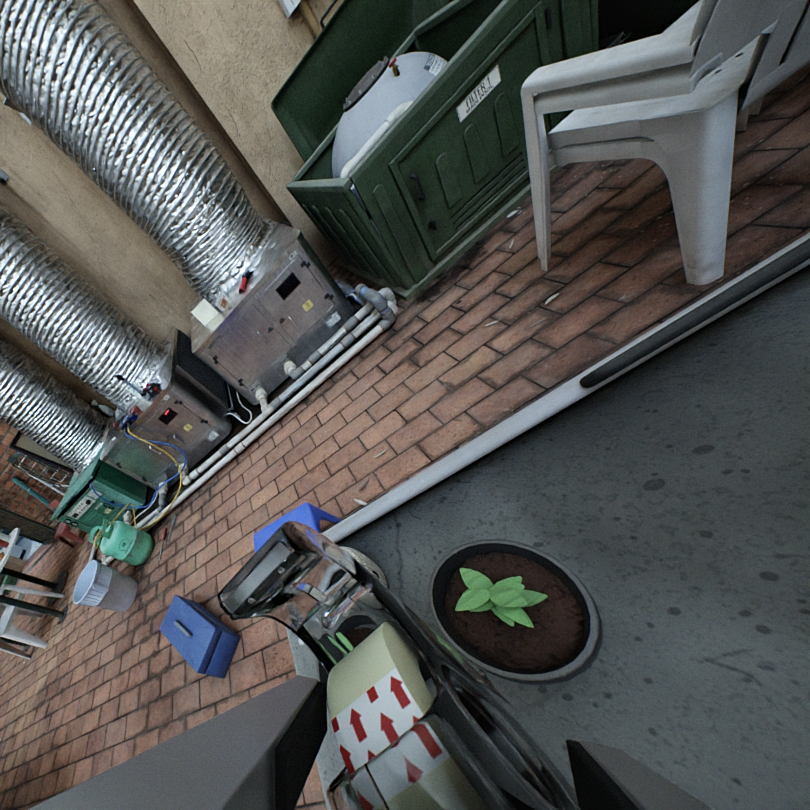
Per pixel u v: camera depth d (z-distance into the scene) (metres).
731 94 0.707
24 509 4.728
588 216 1.314
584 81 0.811
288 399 2.246
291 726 0.060
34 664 3.184
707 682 0.226
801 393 0.257
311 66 2.002
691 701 0.227
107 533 2.391
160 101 1.802
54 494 4.596
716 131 0.744
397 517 0.446
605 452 0.324
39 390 2.962
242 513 1.986
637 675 0.248
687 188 0.837
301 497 1.697
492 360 1.304
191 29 1.948
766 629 0.220
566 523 0.319
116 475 3.062
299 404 2.120
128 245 2.816
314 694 0.073
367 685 0.068
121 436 2.496
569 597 0.239
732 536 0.248
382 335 1.862
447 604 0.289
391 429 1.495
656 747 0.228
